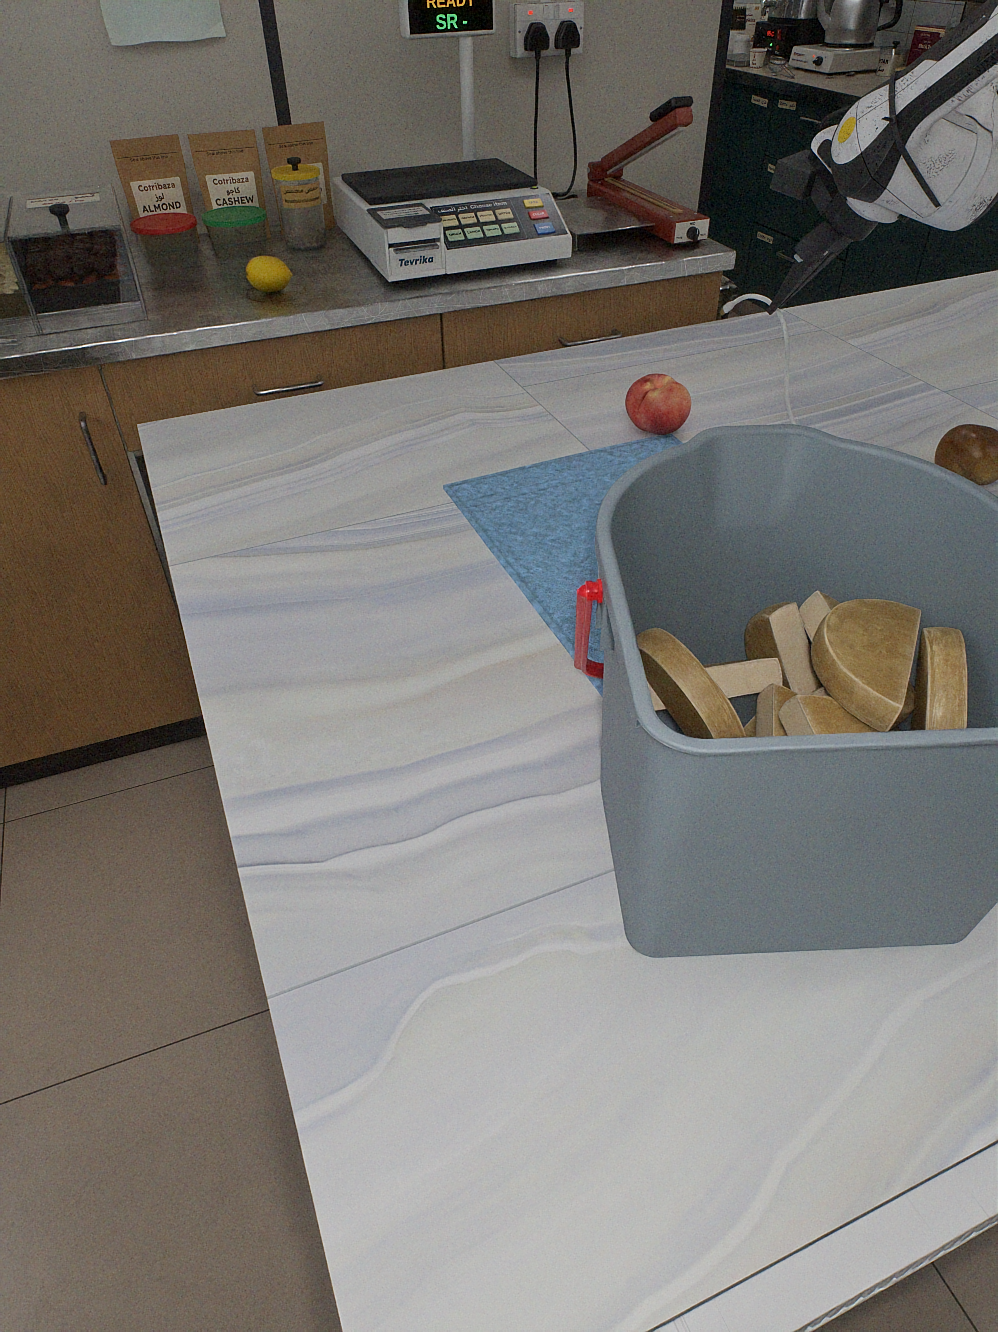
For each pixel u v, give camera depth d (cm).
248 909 68.8
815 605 74.0
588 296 159.2
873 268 304.2
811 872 56.2
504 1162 54.6
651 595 75.6
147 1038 142.6
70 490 146.5
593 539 107.6
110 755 188.5
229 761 80.9
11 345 131.7
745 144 350.0
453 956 65.4
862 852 54.7
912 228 284.7
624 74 189.6
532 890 69.7
